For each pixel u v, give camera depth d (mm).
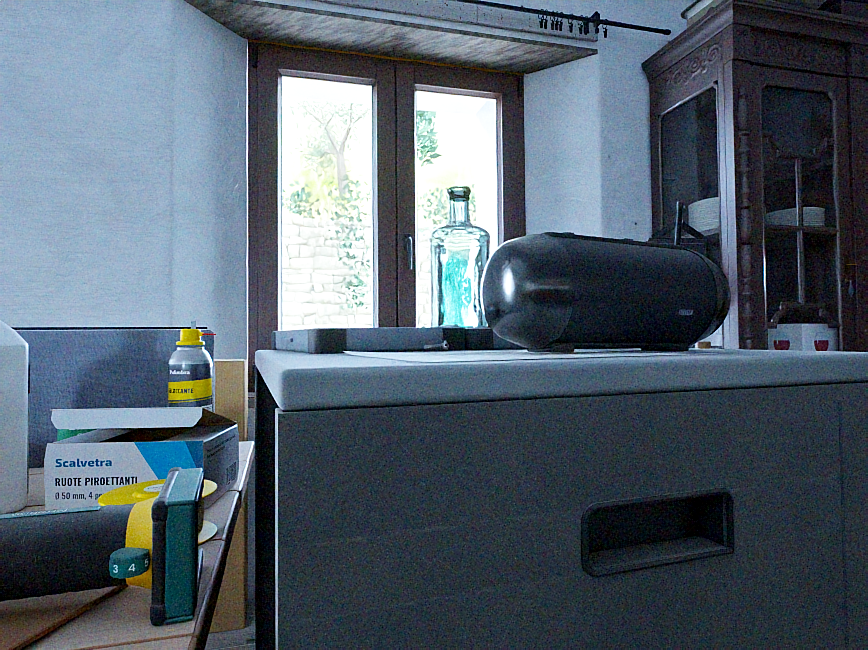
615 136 2291
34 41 1754
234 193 2098
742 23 1894
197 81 1949
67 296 1751
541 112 2422
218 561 429
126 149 1812
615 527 333
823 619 355
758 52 1934
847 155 2032
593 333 415
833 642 358
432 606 270
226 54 2073
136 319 1805
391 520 265
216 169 2021
